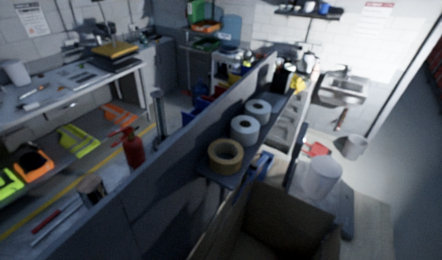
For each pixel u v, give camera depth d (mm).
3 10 1999
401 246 1806
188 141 597
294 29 2414
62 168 2221
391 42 2022
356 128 2564
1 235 1879
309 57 2255
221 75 2891
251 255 967
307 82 2202
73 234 360
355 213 1131
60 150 2414
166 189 580
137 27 3207
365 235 1044
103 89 3128
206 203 917
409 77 2018
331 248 684
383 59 2112
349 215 1066
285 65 2340
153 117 3237
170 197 615
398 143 2782
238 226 922
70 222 1094
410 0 1836
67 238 354
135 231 518
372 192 2203
